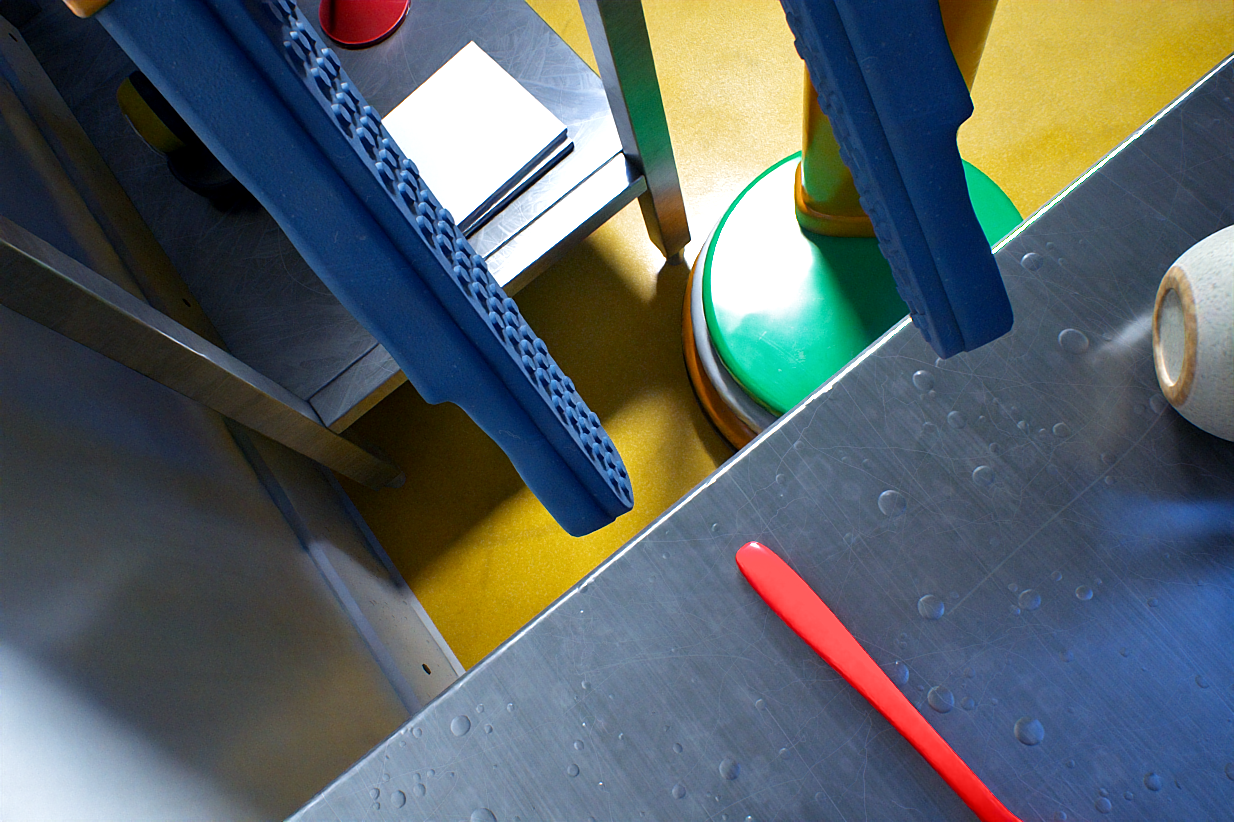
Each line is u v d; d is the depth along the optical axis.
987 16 0.705
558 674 0.276
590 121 1.032
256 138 0.108
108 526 0.705
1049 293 0.281
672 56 1.342
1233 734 0.240
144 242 1.293
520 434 0.137
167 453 0.900
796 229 1.036
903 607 0.264
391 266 0.119
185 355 0.765
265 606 0.850
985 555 0.263
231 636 0.753
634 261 1.262
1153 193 0.283
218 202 1.096
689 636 0.272
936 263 0.127
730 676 0.267
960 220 0.124
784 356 0.997
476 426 1.238
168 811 0.538
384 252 0.118
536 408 0.135
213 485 0.945
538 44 1.074
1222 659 0.245
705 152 1.289
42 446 0.703
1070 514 0.262
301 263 1.050
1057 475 0.266
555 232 1.001
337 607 1.010
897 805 0.250
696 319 1.074
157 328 0.728
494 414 0.135
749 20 1.335
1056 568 0.259
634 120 0.911
